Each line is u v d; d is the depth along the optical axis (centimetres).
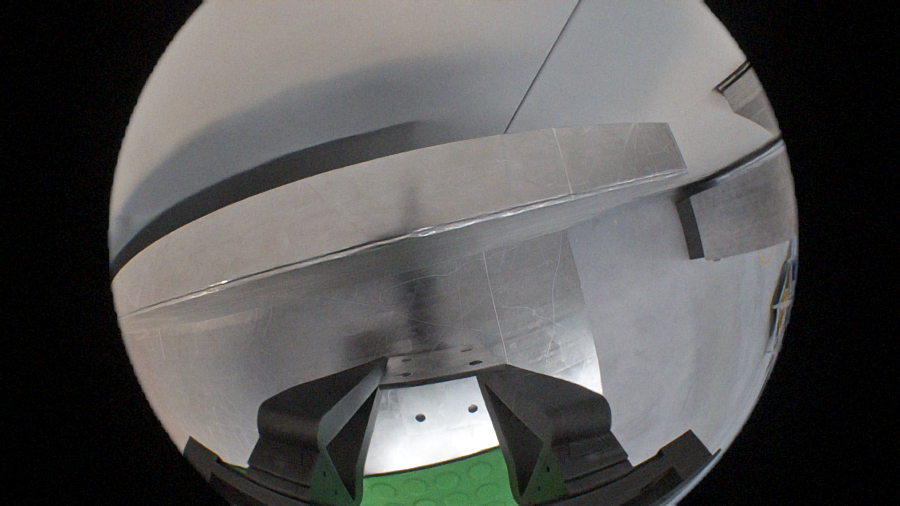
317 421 5.6
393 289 15.4
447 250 10.1
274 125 12.5
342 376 9.3
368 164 6.1
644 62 13.9
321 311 14.7
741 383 119.1
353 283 13.5
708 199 101.9
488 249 15.7
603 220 118.0
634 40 11.5
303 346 14.2
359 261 6.8
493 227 7.5
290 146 15.0
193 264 5.1
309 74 10.2
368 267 8.6
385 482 12.9
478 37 11.0
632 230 119.5
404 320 15.2
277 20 6.5
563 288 16.6
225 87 8.2
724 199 90.7
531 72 14.5
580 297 16.6
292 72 9.6
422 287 15.6
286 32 7.3
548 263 16.7
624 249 117.2
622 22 10.0
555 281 16.6
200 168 12.3
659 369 110.2
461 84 14.5
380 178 6.1
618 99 19.3
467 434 14.4
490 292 16.0
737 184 79.6
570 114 21.0
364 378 9.5
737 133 34.1
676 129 28.8
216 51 6.0
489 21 10.0
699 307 119.4
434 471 13.5
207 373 12.6
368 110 14.5
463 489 13.4
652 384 108.4
